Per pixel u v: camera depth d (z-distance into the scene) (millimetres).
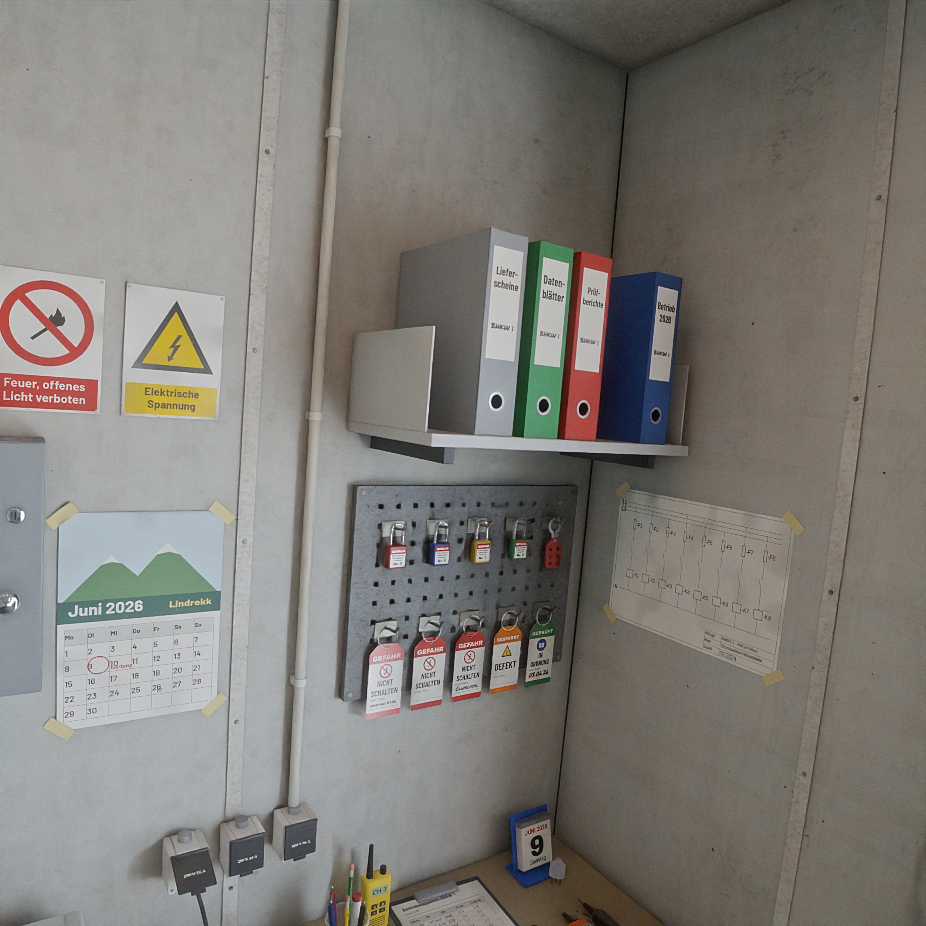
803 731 1191
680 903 1400
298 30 1139
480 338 1070
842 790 1134
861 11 1122
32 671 953
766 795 1249
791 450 1226
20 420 988
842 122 1151
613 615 1574
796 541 1215
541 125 1441
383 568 1332
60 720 1061
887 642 1082
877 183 1100
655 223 1491
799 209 1217
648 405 1294
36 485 930
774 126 1257
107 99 998
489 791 1585
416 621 1389
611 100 1541
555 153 1471
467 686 1464
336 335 1245
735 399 1323
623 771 1540
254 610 1221
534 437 1148
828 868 1148
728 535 1330
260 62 1112
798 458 1214
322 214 1203
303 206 1182
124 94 1009
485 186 1383
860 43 1124
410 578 1369
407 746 1440
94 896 1120
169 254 1073
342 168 1213
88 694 1080
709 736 1355
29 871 1060
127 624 1101
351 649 1314
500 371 1094
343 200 1221
